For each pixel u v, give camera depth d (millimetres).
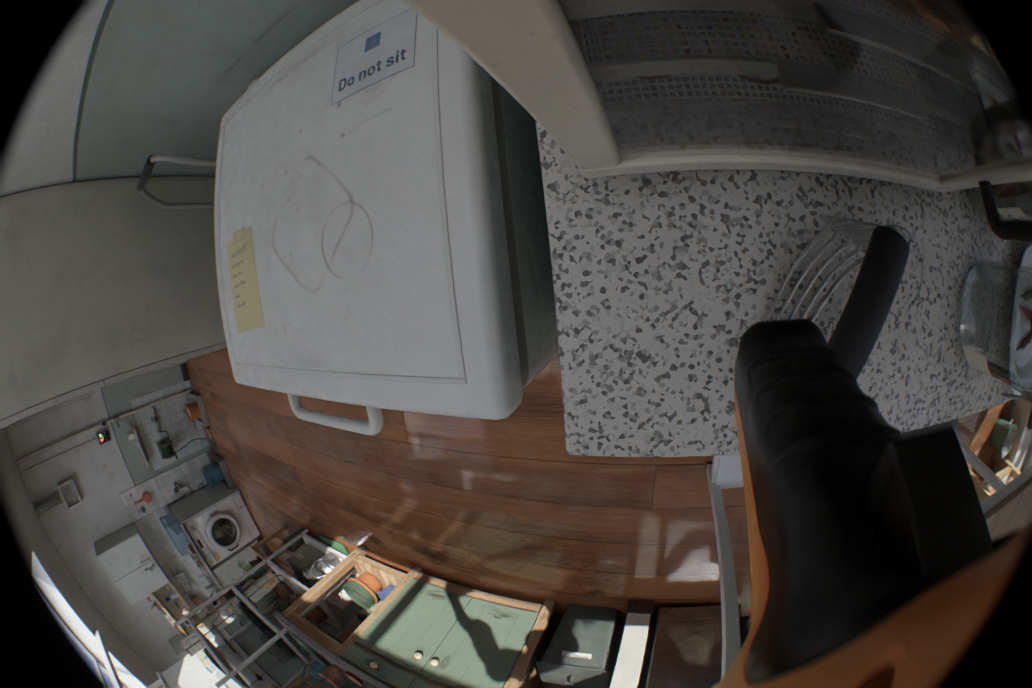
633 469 1163
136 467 1783
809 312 191
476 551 1514
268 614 1510
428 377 322
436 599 1448
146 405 2049
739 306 210
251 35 292
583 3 72
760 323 91
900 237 87
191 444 2552
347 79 293
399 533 1692
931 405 149
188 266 709
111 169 359
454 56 252
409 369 329
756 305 205
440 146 273
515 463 1320
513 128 337
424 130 276
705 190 203
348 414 1603
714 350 221
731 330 215
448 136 270
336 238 333
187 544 1914
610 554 1267
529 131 387
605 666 976
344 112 302
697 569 1147
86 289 366
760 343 85
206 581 2134
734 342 215
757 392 70
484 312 292
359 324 341
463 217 280
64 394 278
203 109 414
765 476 50
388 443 1541
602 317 244
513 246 336
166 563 1719
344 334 352
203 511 2148
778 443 51
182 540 2053
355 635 1138
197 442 2636
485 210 279
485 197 278
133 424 1864
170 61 223
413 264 305
